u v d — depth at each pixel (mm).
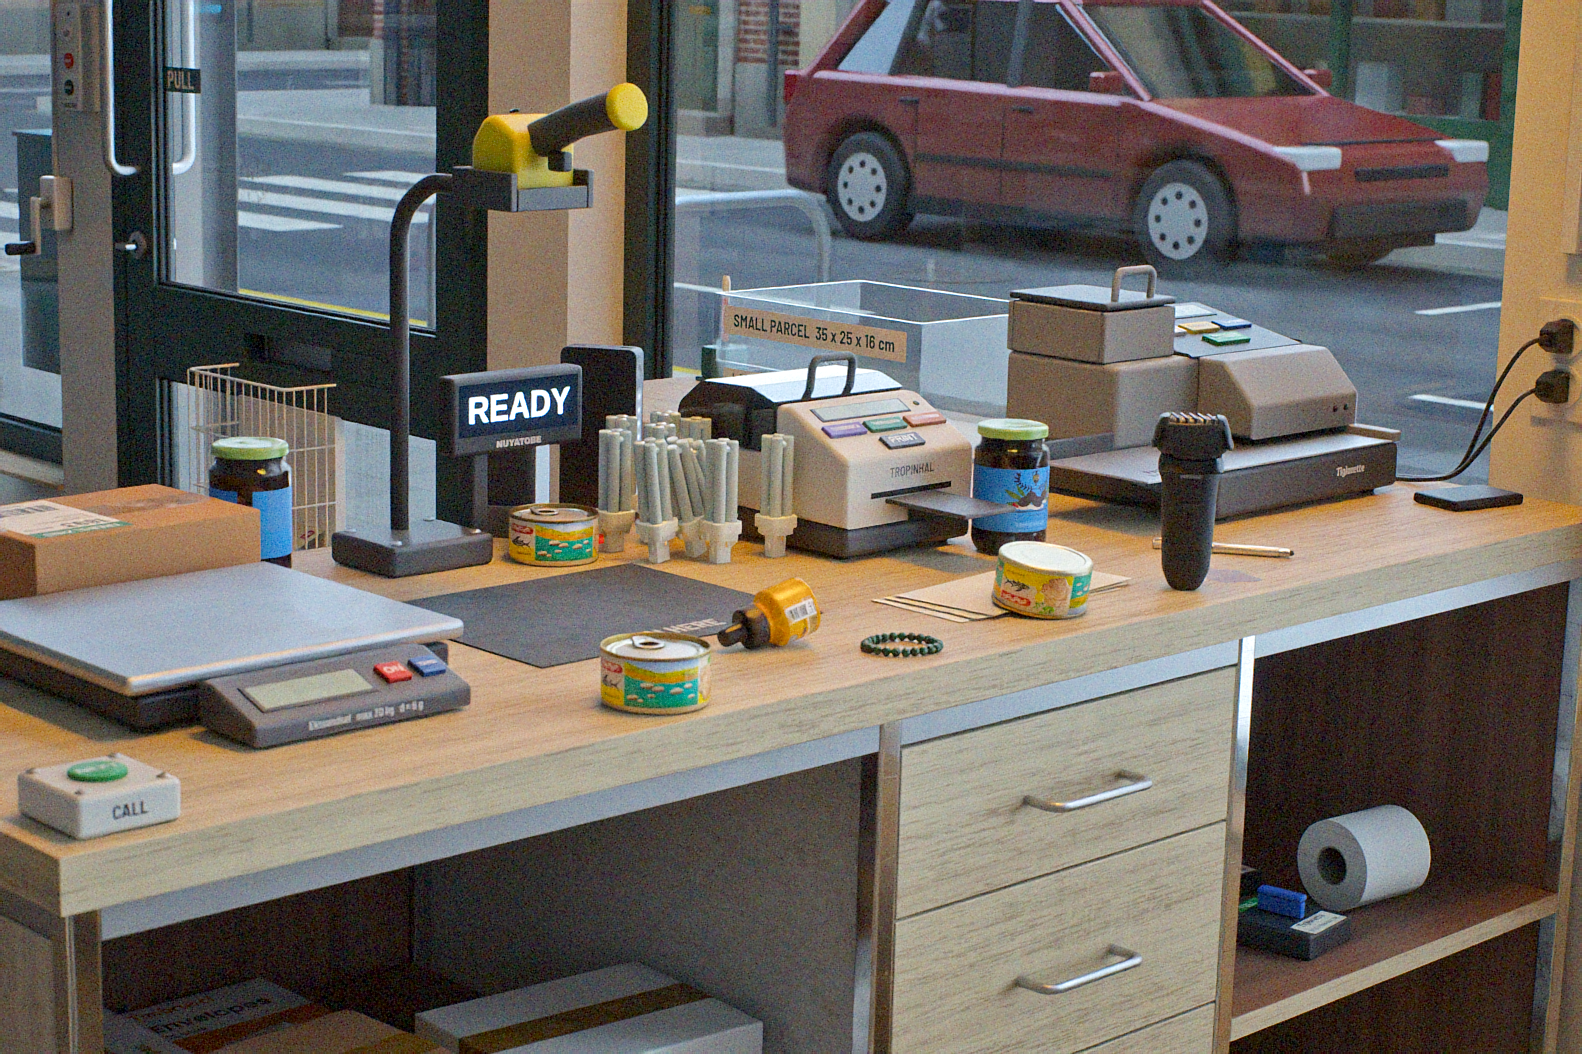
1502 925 3106
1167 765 2634
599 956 2701
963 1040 2496
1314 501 3127
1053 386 3111
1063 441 3000
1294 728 3424
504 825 2088
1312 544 2895
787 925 2503
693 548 2757
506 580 2641
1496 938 3253
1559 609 3139
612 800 2159
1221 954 2743
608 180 4449
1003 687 2431
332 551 2693
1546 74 3157
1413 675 3290
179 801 1897
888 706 2334
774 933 2517
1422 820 3306
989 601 2579
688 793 2213
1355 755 3364
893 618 2529
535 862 2755
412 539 2664
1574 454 3194
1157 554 2828
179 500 2534
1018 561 2534
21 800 1893
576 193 2504
